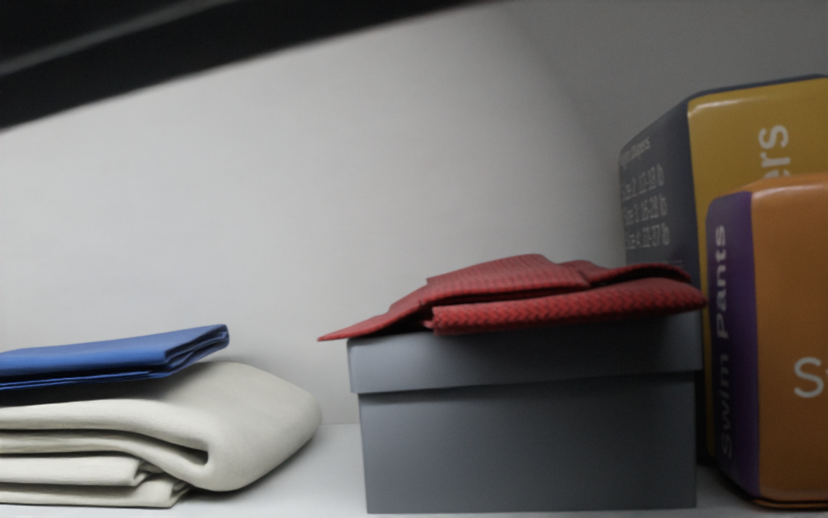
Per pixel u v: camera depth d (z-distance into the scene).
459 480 0.443
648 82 0.607
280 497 0.541
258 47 0.159
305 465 0.630
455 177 0.702
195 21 0.165
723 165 0.412
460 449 0.440
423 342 0.437
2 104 0.194
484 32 0.667
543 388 0.414
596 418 0.403
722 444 0.399
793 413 0.341
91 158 0.894
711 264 0.394
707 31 0.576
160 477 0.579
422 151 0.713
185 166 0.838
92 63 0.179
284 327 0.811
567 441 0.412
